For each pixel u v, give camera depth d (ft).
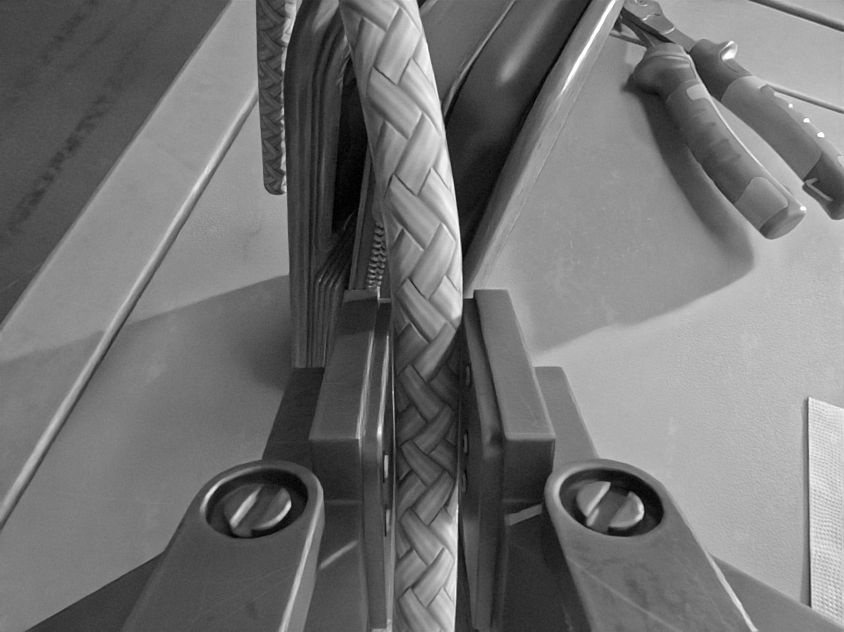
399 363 0.308
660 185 1.046
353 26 0.274
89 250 0.836
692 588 0.166
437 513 0.328
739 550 0.784
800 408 0.892
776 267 1.004
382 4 0.268
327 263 0.519
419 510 0.327
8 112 4.429
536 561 0.198
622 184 1.034
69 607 0.182
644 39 1.175
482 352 0.270
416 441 0.321
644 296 0.938
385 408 0.252
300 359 0.633
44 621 0.178
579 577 0.169
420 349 0.297
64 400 0.744
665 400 0.864
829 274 1.015
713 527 0.793
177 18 5.096
